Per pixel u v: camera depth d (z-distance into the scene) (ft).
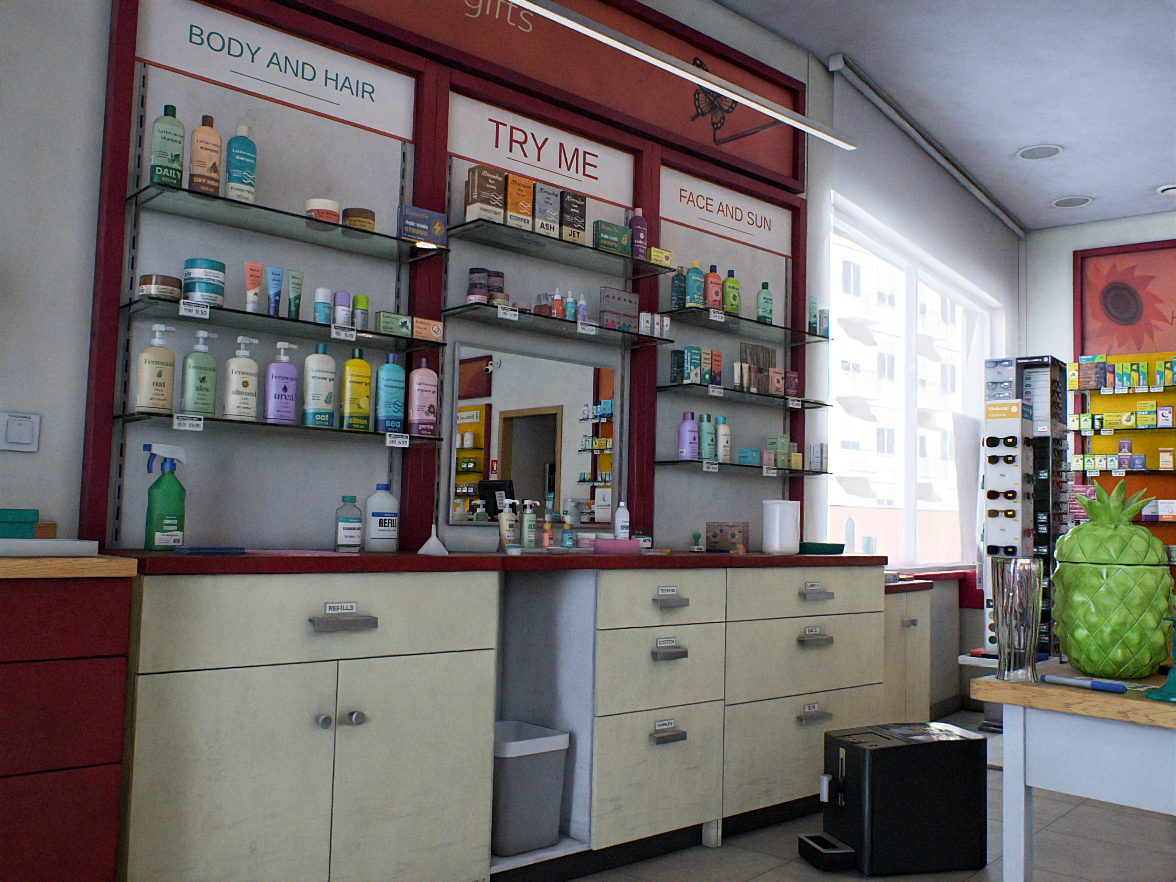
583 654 9.810
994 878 9.994
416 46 10.112
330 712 7.869
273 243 9.147
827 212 15.030
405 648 8.323
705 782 10.598
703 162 12.784
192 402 8.001
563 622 10.048
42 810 6.250
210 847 7.228
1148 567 5.869
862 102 15.685
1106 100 16.017
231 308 8.873
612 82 11.989
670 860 10.292
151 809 6.974
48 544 6.463
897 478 16.533
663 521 12.268
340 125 9.627
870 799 9.974
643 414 11.935
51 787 6.287
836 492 14.575
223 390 8.801
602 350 11.718
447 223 10.398
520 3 9.609
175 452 8.095
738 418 13.239
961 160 18.790
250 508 8.921
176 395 8.536
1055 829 11.712
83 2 8.233
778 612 11.479
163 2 8.575
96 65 8.282
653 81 12.443
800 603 11.747
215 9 8.868
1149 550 5.903
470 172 9.986
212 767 7.258
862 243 15.558
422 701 8.410
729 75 13.386
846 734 10.659
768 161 13.857
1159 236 21.447
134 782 6.908
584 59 11.711
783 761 11.444
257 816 7.460
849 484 14.956
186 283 8.118
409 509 9.825
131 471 8.278
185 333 8.604
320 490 9.361
